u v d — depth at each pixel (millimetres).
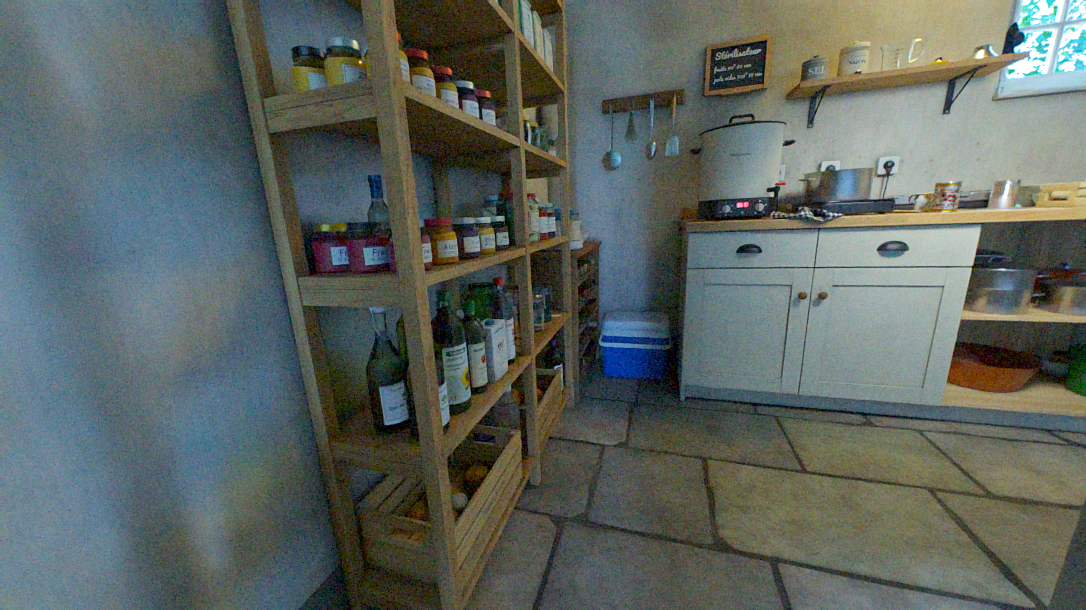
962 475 1344
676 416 1820
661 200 2280
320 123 643
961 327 1969
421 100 663
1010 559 1028
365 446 797
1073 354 1629
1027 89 1787
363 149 947
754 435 1638
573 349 1919
